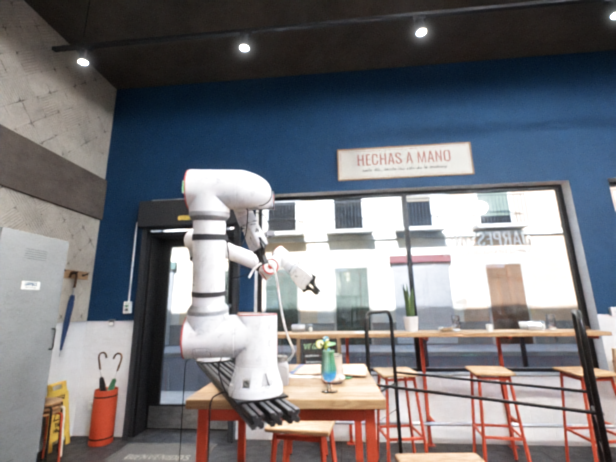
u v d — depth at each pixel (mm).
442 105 4091
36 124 3341
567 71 4034
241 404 859
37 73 3376
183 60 4090
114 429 3595
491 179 3821
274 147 4181
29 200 3232
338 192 4016
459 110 4054
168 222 3862
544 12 3495
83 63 2696
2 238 2425
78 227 3833
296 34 3725
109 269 4022
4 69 3035
